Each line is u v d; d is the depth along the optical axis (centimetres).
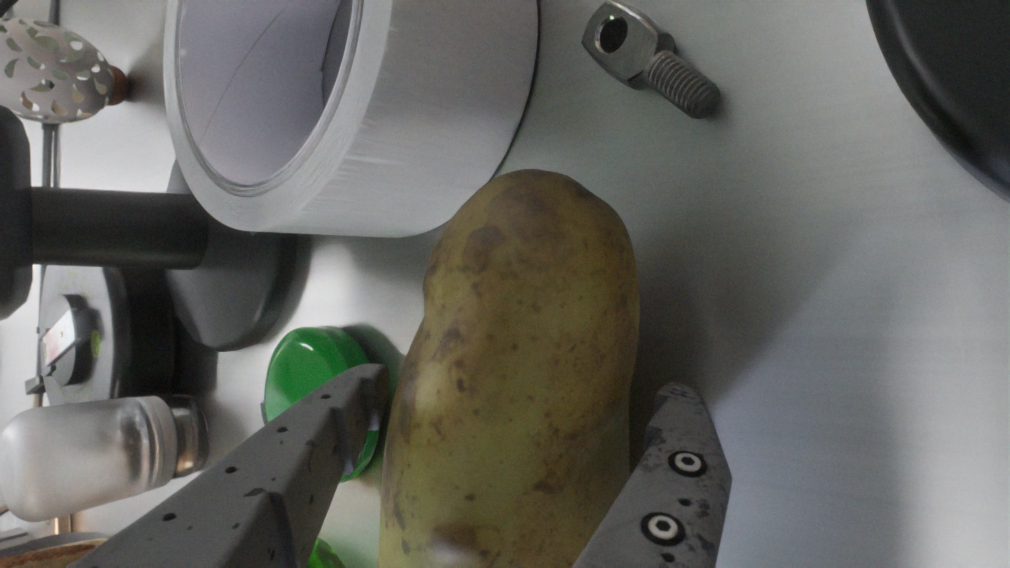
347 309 20.7
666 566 7.5
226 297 23.1
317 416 10.2
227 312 23.3
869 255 11.4
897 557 11.1
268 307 22.5
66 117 29.1
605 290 9.4
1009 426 10.1
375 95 12.8
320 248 21.5
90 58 28.9
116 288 26.5
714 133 13.1
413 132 14.0
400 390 10.9
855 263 11.5
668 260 13.7
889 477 11.2
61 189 20.3
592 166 14.9
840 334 11.7
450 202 16.7
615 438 11.4
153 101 29.6
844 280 11.6
